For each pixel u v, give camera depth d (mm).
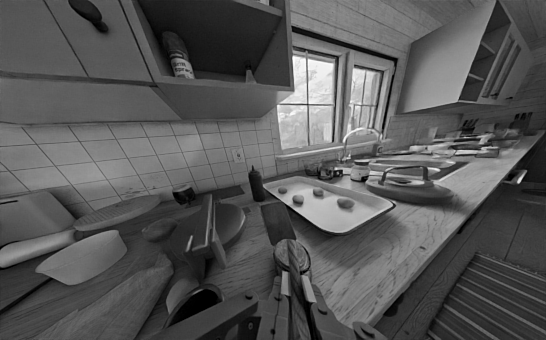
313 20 605
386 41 838
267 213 239
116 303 167
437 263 712
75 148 405
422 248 200
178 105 351
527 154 1596
